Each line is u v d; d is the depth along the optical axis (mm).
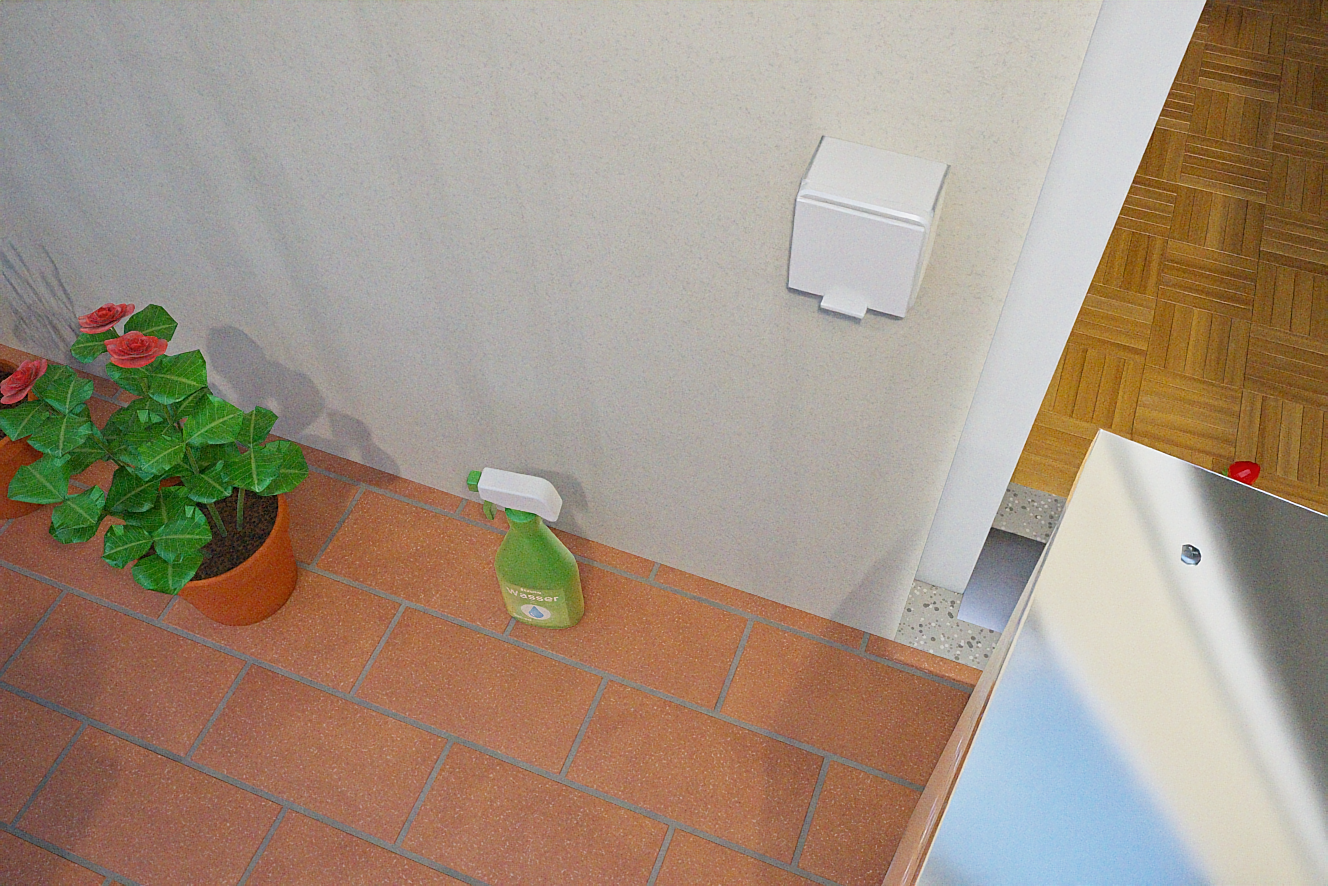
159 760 1166
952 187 735
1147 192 1634
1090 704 522
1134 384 1430
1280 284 1525
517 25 764
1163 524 578
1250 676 529
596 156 831
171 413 1079
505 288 997
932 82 680
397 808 1133
